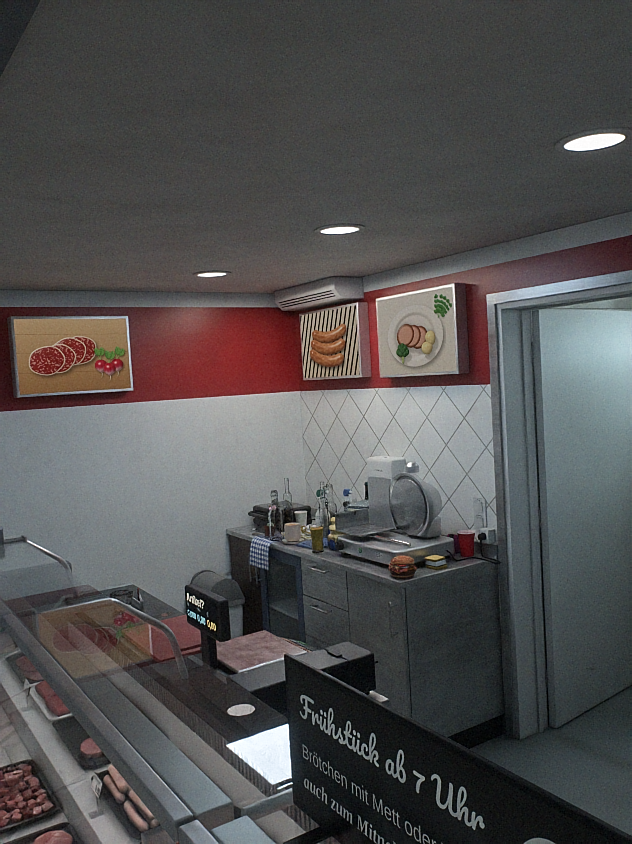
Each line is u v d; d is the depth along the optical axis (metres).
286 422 5.031
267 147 1.860
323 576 3.889
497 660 3.684
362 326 4.356
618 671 4.085
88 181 2.066
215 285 4.384
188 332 4.640
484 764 0.715
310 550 4.054
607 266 3.034
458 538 3.735
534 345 3.637
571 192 2.543
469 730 3.590
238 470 4.843
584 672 3.876
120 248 3.068
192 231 2.816
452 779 0.755
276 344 4.979
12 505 4.101
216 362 4.746
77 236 2.783
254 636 2.327
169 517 4.593
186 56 1.320
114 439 4.400
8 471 4.087
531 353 3.644
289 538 4.238
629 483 4.140
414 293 3.912
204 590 2.147
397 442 4.251
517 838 0.685
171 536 4.602
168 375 4.574
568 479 3.770
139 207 2.396
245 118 1.647
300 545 4.158
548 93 1.604
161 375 4.550
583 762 3.409
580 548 3.843
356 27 1.248
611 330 4.010
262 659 2.131
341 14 1.201
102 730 1.305
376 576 3.476
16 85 1.400
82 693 1.471
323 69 1.410
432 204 2.601
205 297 4.697
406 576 3.390
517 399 3.597
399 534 3.876
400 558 3.405
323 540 4.195
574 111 1.728
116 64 1.336
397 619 3.395
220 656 2.173
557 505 3.712
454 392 3.832
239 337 4.830
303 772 1.009
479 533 3.696
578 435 3.823
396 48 1.338
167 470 4.581
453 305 3.679
